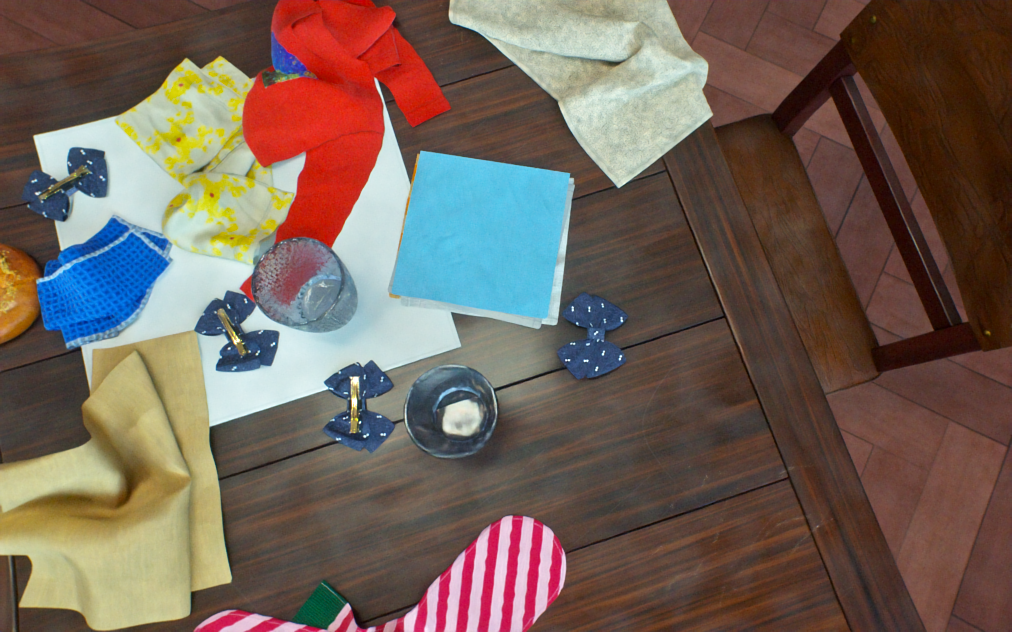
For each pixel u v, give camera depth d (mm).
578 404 695
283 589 659
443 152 752
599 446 687
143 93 765
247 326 707
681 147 753
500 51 777
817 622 653
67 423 691
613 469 682
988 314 778
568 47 750
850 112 918
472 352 706
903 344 923
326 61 744
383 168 743
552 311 713
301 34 734
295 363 699
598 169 748
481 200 736
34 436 688
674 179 746
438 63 774
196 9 1630
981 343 797
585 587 660
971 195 778
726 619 654
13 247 714
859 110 908
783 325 712
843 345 997
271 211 730
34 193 728
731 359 705
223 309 699
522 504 675
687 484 679
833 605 657
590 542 668
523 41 760
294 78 719
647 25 734
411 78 763
